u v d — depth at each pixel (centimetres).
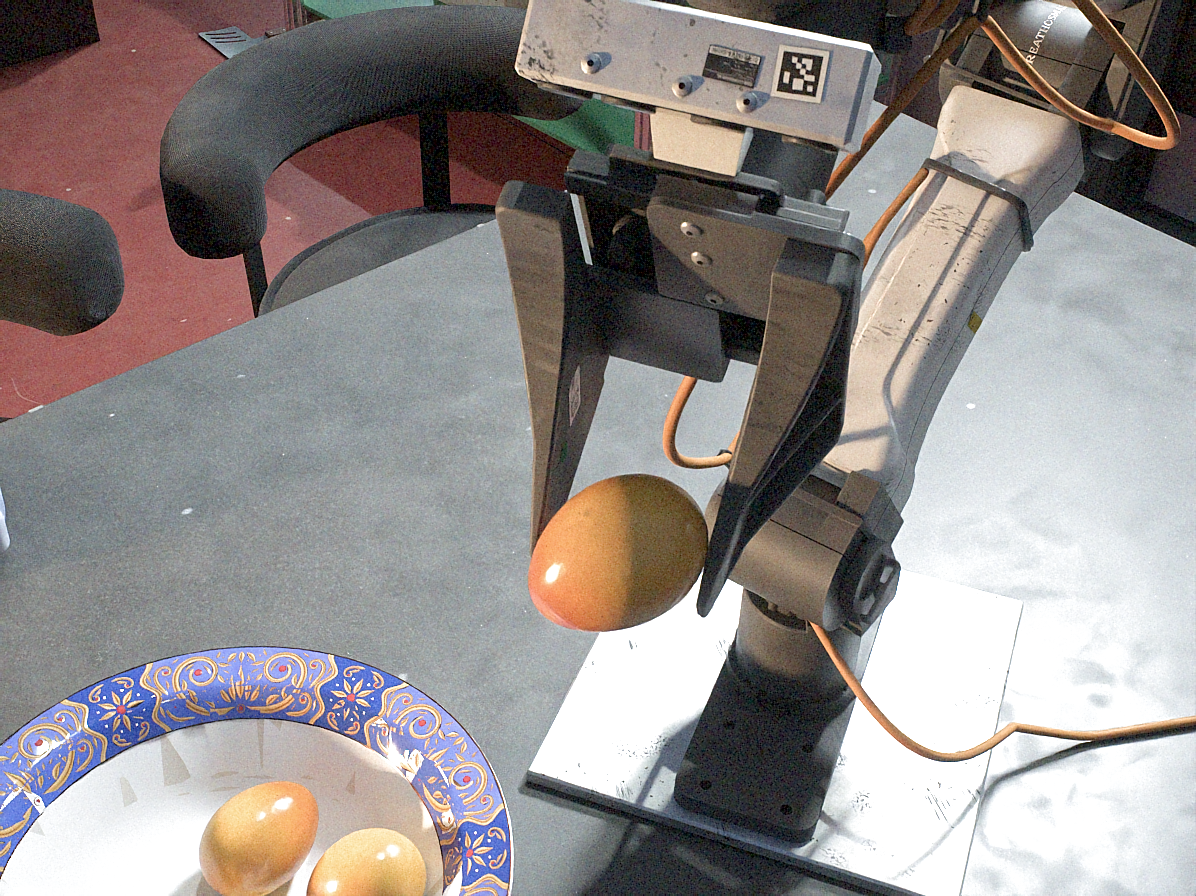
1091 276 112.7
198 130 131.9
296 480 91.7
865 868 70.1
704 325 46.9
